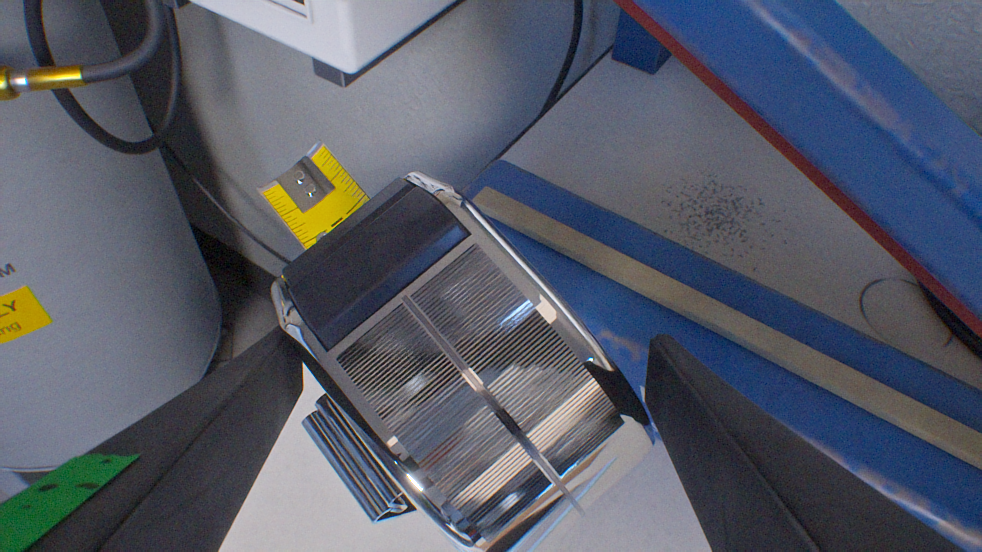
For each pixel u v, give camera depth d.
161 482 0.087
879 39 0.519
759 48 0.228
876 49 0.231
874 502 0.085
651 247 0.375
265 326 1.512
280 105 1.045
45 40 0.573
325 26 0.471
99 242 0.839
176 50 0.813
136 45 1.184
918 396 0.322
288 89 1.007
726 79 0.243
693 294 0.348
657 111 0.560
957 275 0.238
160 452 0.093
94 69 0.518
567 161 0.520
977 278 0.234
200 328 1.106
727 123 0.553
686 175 0.514
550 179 0.507
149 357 0.998
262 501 0.355
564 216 0.387
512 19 0.703
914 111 0.224
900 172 0.227
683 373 0.132
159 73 1.200
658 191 0.503
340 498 0.357
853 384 0.318
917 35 0.502
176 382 1.075
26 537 0.072
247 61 1.021
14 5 0.644
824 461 0.096
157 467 0.090
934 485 0.295
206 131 1.235
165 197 0.972
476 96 0.800
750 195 0.503
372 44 0.491
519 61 0.732
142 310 0.950
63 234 0.789
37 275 0.789
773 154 0.532
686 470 0.124
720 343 0.338
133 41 1.181
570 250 0.365
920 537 0.078
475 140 0.848
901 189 0.230
